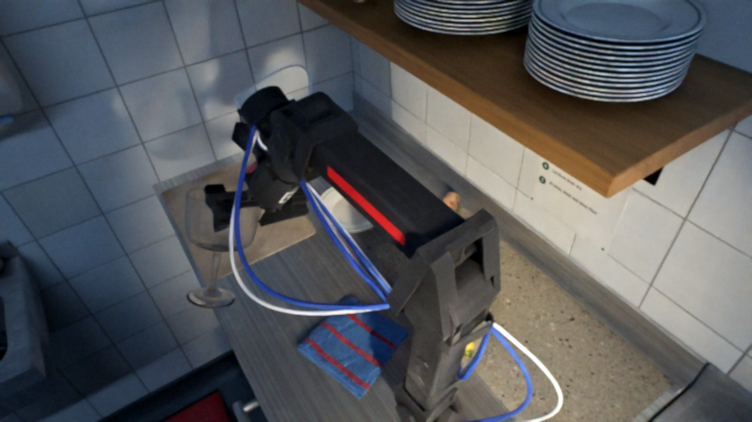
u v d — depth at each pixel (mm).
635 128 497
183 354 1692
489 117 556
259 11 1180
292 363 877
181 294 1537
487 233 452
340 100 1460
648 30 506
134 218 1301
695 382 803
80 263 1288
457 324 469
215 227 710
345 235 579
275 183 636
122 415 1683
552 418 784
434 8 624
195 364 1754
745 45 565
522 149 949
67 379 1479
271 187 641
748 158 610
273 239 1102
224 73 1217
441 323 455
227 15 1144
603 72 492
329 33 1316
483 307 492
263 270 1040
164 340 1606
